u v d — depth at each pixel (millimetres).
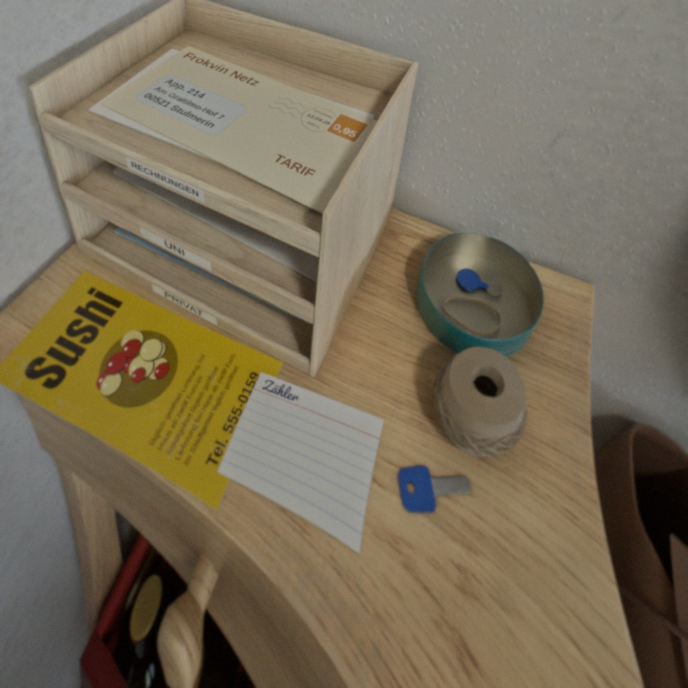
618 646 338
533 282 486
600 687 329
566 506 368
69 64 434
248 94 471
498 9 436
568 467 383
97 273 492
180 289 480
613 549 527
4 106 413
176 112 444
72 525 686
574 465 385
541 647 330
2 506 554
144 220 449
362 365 436
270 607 355
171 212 458
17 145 435
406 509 355
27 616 669
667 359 528
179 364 426
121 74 492
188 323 457
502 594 337
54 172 453
